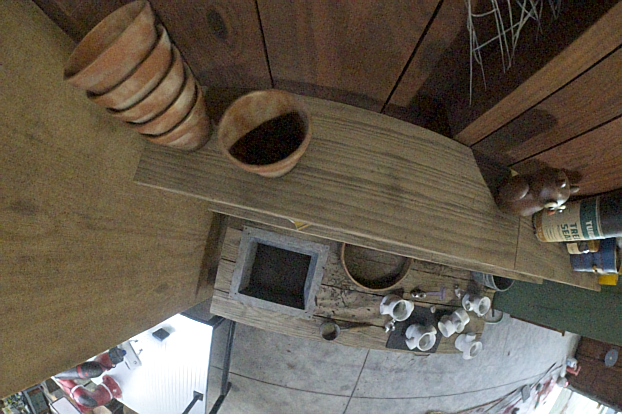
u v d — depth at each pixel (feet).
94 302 1.071
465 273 2.940
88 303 1.008
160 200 1.785
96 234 1.078
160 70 0.437
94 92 0.351
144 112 0.496
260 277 3.163
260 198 0.899
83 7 0.291
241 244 2.962
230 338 4.853
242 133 0.779
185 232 2.382
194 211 2.496
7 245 0.374
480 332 2.837
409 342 2.559
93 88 0.323
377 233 0.888
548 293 1.826
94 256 1.074
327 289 2.920
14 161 0.365
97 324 1.082
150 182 0.905
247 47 0.977
